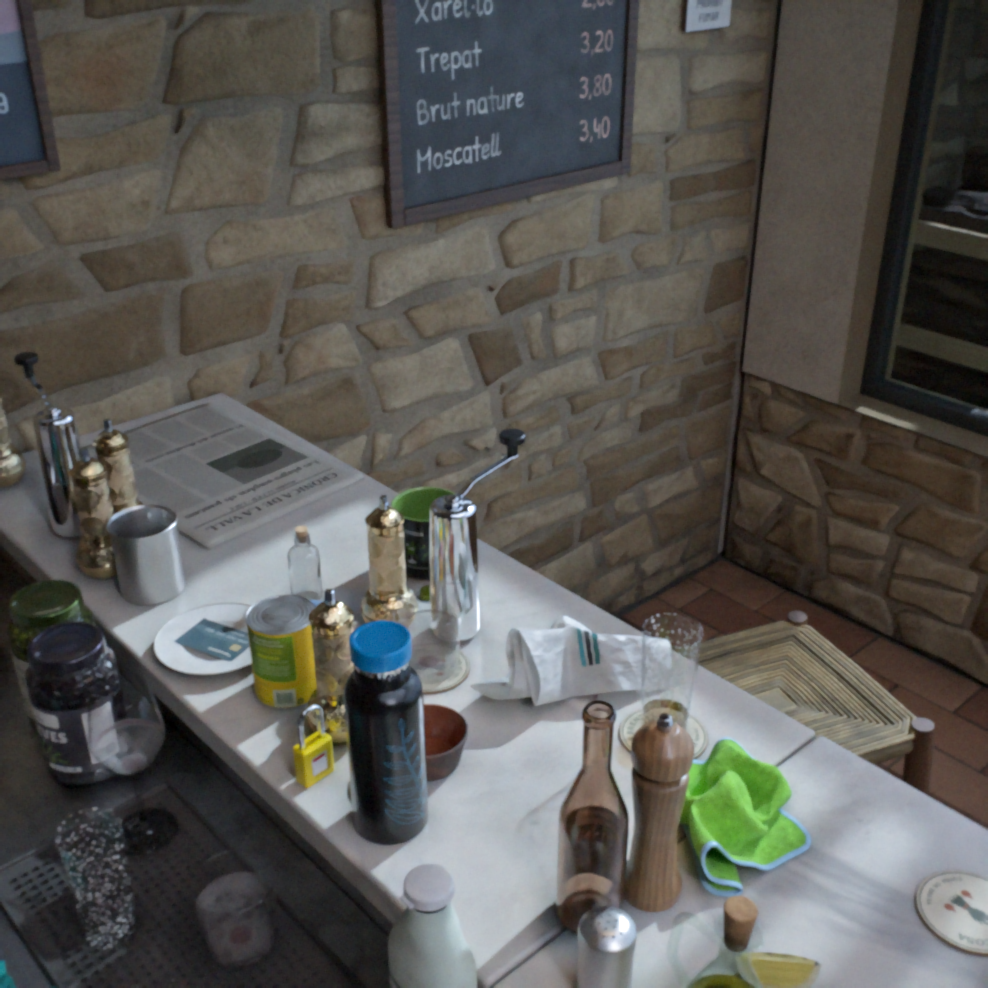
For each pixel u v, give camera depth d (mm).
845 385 2968
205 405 1989
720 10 2577
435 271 2303
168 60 1797
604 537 3036
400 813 1091
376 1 2009
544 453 2750
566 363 2688
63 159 1733
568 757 1216
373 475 2390
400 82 2071
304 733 1250
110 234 1828
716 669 1828
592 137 2447
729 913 825
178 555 1469
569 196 2500
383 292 2235
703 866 1042
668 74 2559
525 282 2491
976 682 2970
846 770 1199
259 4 1865
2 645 1609
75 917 1186
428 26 2069
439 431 2472
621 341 2797
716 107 2708
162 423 1923
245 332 2056
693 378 3035
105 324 1870
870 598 3107
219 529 1618
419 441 2446
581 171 2450
